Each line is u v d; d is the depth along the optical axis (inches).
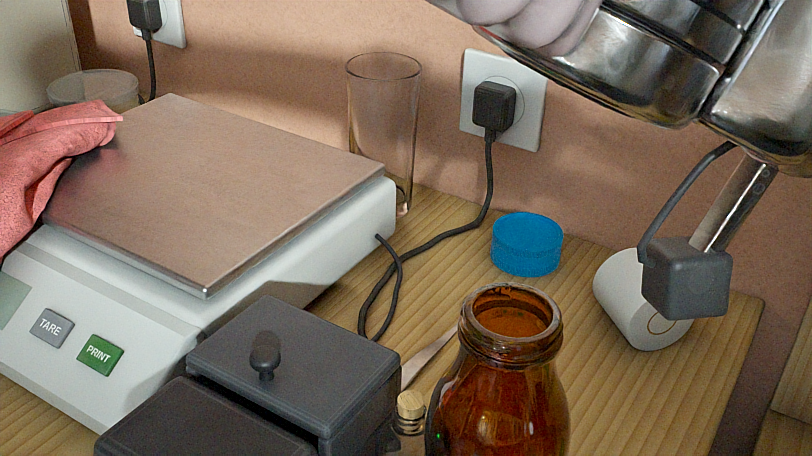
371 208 26.72
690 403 22.77
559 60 7.95
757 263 26.78
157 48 38.34
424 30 29.71
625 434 21.69
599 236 29.67
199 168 26.67
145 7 35.48
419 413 16.98
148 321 21.10
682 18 7.76
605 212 29.07
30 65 34.58
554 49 7.46
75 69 36.61
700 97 8.53
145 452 16.38
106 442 16.61
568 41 7.30
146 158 27.14
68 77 36.42
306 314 19.91
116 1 38.40
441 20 29.11
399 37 30.46
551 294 26.92
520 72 27.84
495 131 28.81
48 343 21.52
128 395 20.21
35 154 24.16
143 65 39.49
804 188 24.82
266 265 23.11
